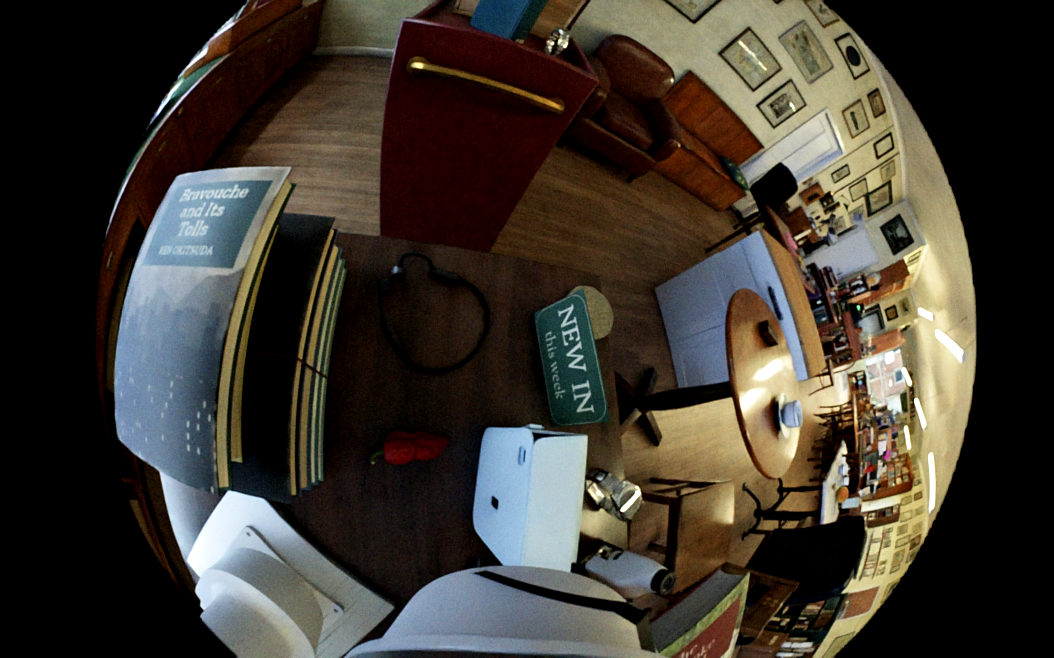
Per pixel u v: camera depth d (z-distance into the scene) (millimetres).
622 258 1704
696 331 1485
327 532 193
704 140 2348
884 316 4341
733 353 636
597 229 1683
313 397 198
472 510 267
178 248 84
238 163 776
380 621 169
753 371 673
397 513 233
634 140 1640
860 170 1951
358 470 230
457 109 427
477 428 298
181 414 71
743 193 2535
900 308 3750
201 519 113
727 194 2600
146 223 290
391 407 265
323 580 162
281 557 149
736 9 839
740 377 624
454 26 268
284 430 142
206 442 78
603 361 403
